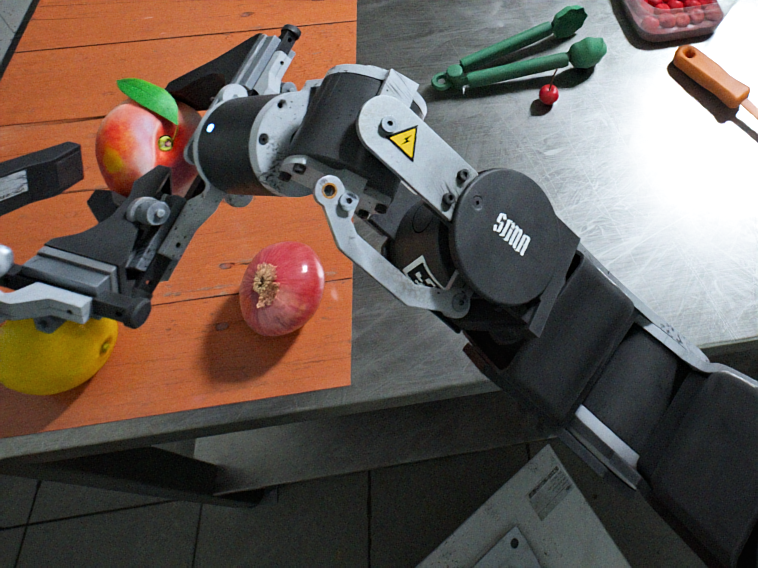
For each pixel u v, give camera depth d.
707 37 0.660
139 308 0.274
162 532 1.056
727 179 0.548
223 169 0.314
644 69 0.630
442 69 0.626
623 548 1.049
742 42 0.655
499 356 0.319
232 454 0.918
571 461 1.130
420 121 0.284
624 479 0.308
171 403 0.427
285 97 0.315
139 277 0.309
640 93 0.610
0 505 1.077
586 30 0.664
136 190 0.339
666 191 0.540
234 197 0.344
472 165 0.554
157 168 0.360
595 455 0.309
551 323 0.297
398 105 0.280
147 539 1.050
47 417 0.421
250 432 0.936
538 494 0.720
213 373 0.440
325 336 0.457
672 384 0.324
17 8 1.863
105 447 0.426
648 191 0.540
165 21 0.663
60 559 1.031
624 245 0.507
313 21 0.666
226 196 0.343
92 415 0.422
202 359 0.446
